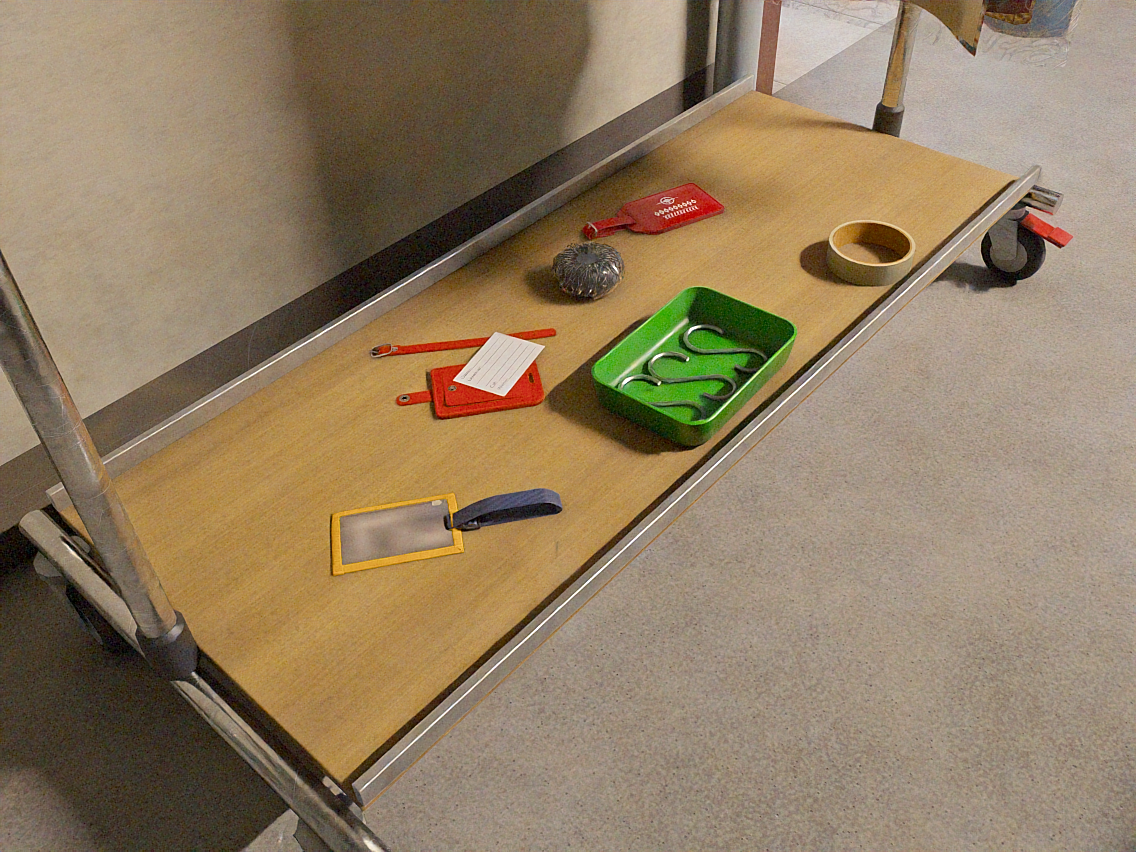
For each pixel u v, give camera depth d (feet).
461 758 2.657
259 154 3.175
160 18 2.753
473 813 2.547
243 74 3.012
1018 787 2.554
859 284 3.352
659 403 2.924
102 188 2.842
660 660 2.855
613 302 3.322
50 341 2.927
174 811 2.574
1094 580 3.011
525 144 4.084
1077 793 2.538
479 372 3.056
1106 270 4.137
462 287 3.409
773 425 2.864
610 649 2.887
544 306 3.318
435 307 3.332
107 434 3.210
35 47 2.549
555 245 3.575
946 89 5.348
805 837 2.478
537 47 3.891
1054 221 4.409
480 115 3.823
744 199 3.759
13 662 2.915
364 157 3.494
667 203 3.708
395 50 3.392
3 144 2.594
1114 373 3.678
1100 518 3.184
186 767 2.661
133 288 3.052
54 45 2.581
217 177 3.099
